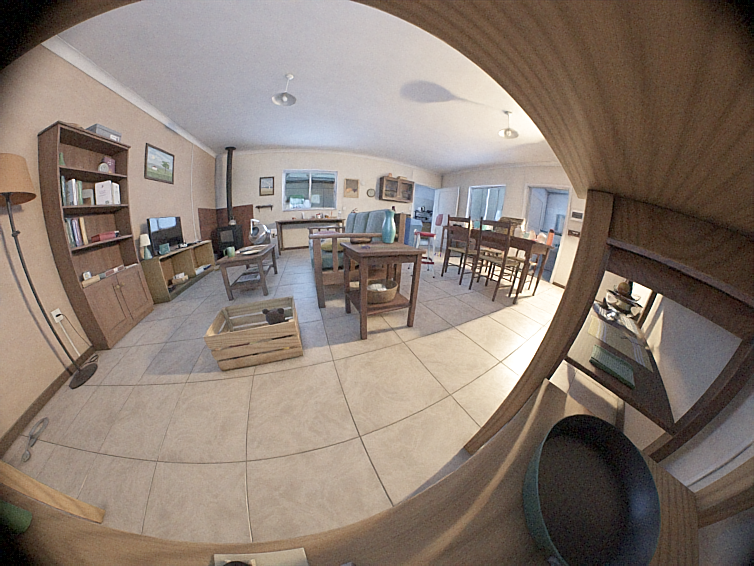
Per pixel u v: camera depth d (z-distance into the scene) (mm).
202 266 2067
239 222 3113
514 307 1668
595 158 83
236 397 550
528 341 1106
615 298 543
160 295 1025
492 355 981
